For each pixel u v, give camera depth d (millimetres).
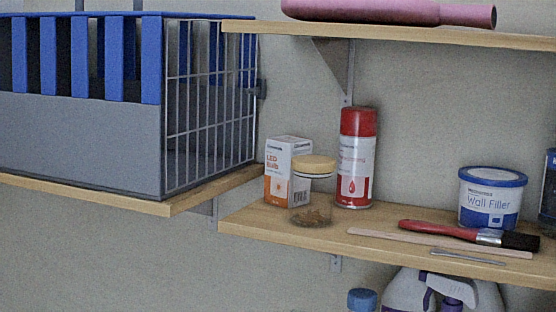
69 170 1000
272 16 1156
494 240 893
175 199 951
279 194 1066
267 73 1183
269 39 1168
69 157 995
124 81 1300
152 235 1374
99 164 970
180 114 1256
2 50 1153
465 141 1051
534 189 1016
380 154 1120
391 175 1119
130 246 1407
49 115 997
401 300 1065
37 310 1596
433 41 792
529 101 993
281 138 1072
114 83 927
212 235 1306
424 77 1060
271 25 882
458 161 1063
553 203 929
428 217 1039
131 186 950
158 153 917
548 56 966
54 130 998
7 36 1159
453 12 870
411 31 801
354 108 1064
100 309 1490
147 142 922
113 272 1446
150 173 930
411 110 1081
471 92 1031
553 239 937
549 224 937
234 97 1197
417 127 1082
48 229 1514
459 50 1026
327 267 1207
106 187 977
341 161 1074
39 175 1037
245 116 1148
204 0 1209
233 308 1320
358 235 937
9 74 1179
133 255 1409
